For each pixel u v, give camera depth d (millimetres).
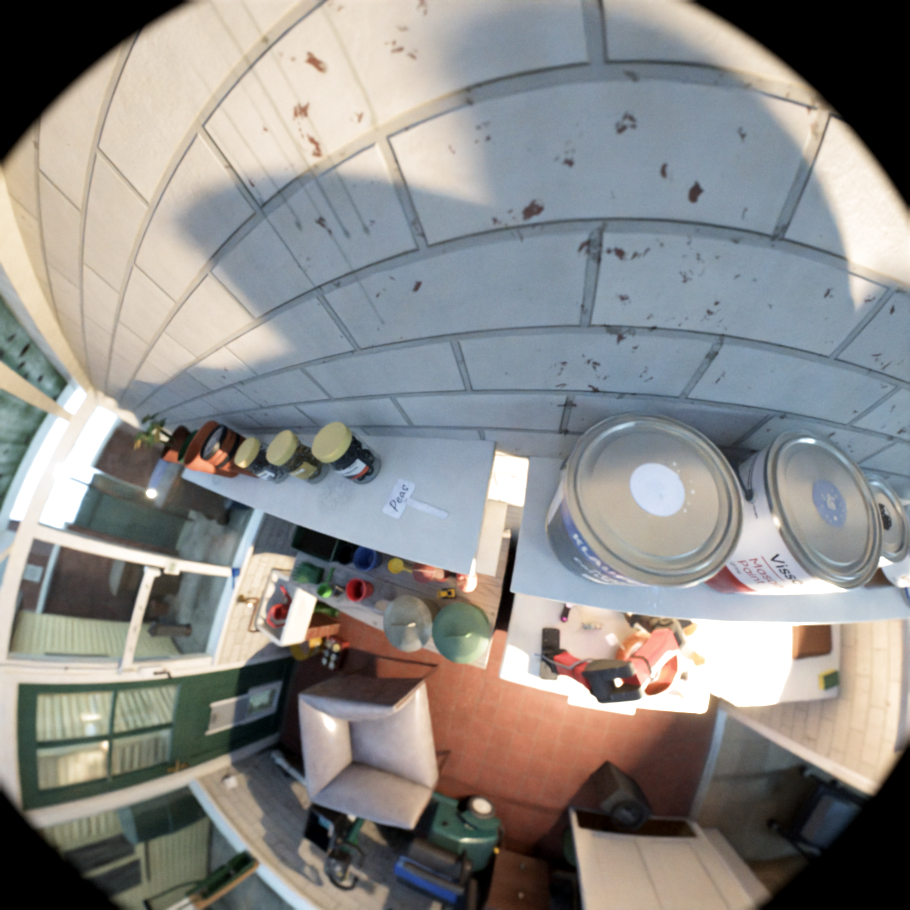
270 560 1619
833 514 84
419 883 485
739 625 555
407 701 1028
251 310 203
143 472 2749
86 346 293
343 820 758
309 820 721
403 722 1057
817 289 52
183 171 72
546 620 820
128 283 157
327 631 1756
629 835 540
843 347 61
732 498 126
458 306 170
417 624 755
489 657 1473
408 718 1069
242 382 350
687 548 130
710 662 541
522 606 870
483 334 190
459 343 205
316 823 752
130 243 112
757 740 583
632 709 587
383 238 130
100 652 1336
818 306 58
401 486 363
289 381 322
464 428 339
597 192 79
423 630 745
